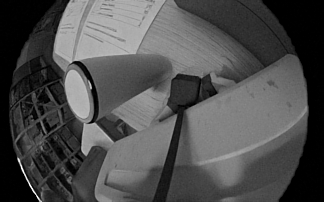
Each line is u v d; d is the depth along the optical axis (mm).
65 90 71
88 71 55
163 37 171
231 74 155
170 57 182
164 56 178
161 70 145
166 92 212
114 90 73
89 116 66
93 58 66
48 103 1387
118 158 91
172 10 142
